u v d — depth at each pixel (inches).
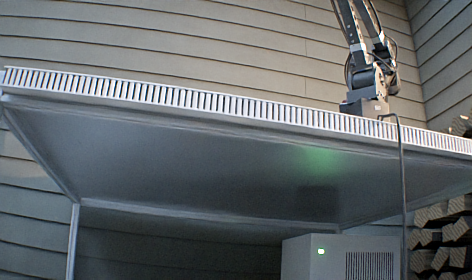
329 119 32.05
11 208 70.52
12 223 69.85
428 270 67.69
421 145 33.68
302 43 101.12
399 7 117.35
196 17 95.74
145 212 74.89
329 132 31.94
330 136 33.34
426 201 56.21
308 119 31.45
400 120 101.90
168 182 54.70
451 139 35.17
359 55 39.43
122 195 66.49
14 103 27.45
